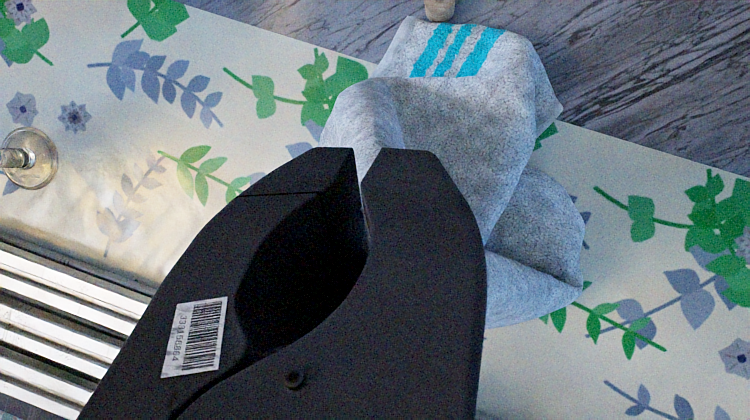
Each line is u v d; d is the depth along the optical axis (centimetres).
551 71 33.9
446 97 32.4
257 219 11.5
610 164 34.0
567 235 32.2
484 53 32.7
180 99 38.0
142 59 38.1
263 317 11.2
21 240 40.6
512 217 32.8
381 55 35.4
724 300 33.8
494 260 25.3
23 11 39.2
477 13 34.2
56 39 39.0
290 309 12.8
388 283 9.6
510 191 31.2
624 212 34.2
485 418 36.0
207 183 38.3
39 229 40.8
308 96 36.6
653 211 33.9
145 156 38.9
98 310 37.4
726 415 34.5
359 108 25.7
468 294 9.2
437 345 8.5
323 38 35.9
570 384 35.8
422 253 10.1
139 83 38.4
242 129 37.5
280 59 36.6
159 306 9.7
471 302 9.1
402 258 10.1
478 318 8.9
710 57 32.5
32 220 40.8
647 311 34.6
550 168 34.6
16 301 39.3
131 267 39.9
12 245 39.9
